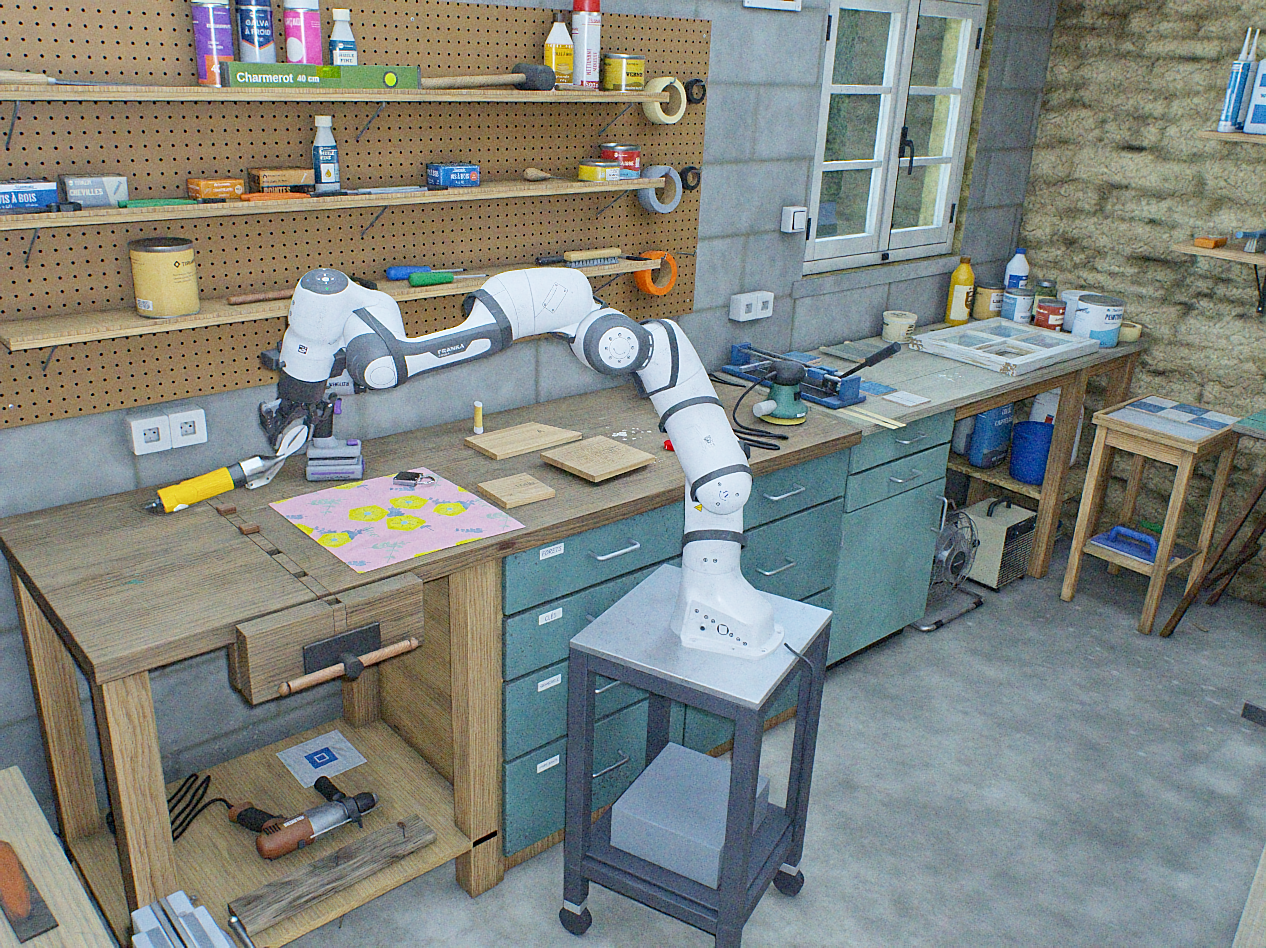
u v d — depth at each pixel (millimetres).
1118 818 2743
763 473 2553
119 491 2207
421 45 2298
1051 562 4131
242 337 2234
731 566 2020
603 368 1787
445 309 2541
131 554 1944
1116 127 3888
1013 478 4048
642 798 2236
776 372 2747
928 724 3093
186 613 1759
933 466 3239
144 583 1846
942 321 4066
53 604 1766
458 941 2273
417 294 2291
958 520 3907
